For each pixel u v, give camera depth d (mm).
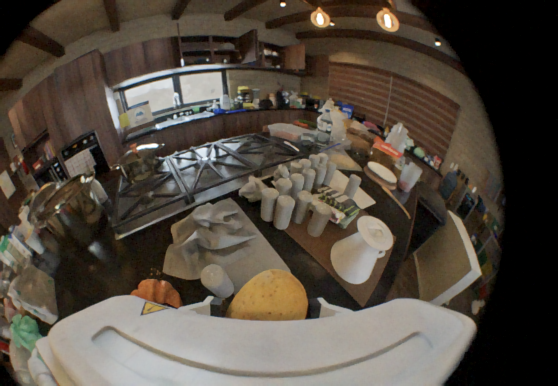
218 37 1387
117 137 1478
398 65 686
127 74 1204
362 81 1511
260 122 2371
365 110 1814
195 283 333
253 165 617
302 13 888
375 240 224
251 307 93
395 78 898
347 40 1146
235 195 558
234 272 345
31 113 512
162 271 357
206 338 52
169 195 516
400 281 855
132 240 435
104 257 386
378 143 655
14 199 806
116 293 304
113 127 1378
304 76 2571
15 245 245
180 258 371
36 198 369
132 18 713
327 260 337
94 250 405
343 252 302
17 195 887
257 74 2298
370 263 252
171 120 2088
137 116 1505
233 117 2108
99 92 1017
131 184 616
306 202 374
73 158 1203
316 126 1038
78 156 1238
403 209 409
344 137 870
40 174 981
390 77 972
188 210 519
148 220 492
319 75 2173
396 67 748
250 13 1179
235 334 56
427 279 610
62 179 1255
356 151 839
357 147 812
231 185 599
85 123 1108
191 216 443
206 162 698
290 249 380
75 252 395
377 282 258
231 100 2251
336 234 391
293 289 90
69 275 321
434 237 674
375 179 565
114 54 910
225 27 1427
